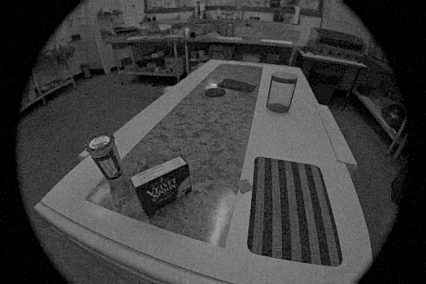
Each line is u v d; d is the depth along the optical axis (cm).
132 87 345.2
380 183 147.4
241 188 39.7
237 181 41.6
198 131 58.6
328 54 232.8
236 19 271.9
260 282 25.3
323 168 44.8
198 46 323.8
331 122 62.9
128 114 253.3
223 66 126.4
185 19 306.7
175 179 33.8
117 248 29.1
